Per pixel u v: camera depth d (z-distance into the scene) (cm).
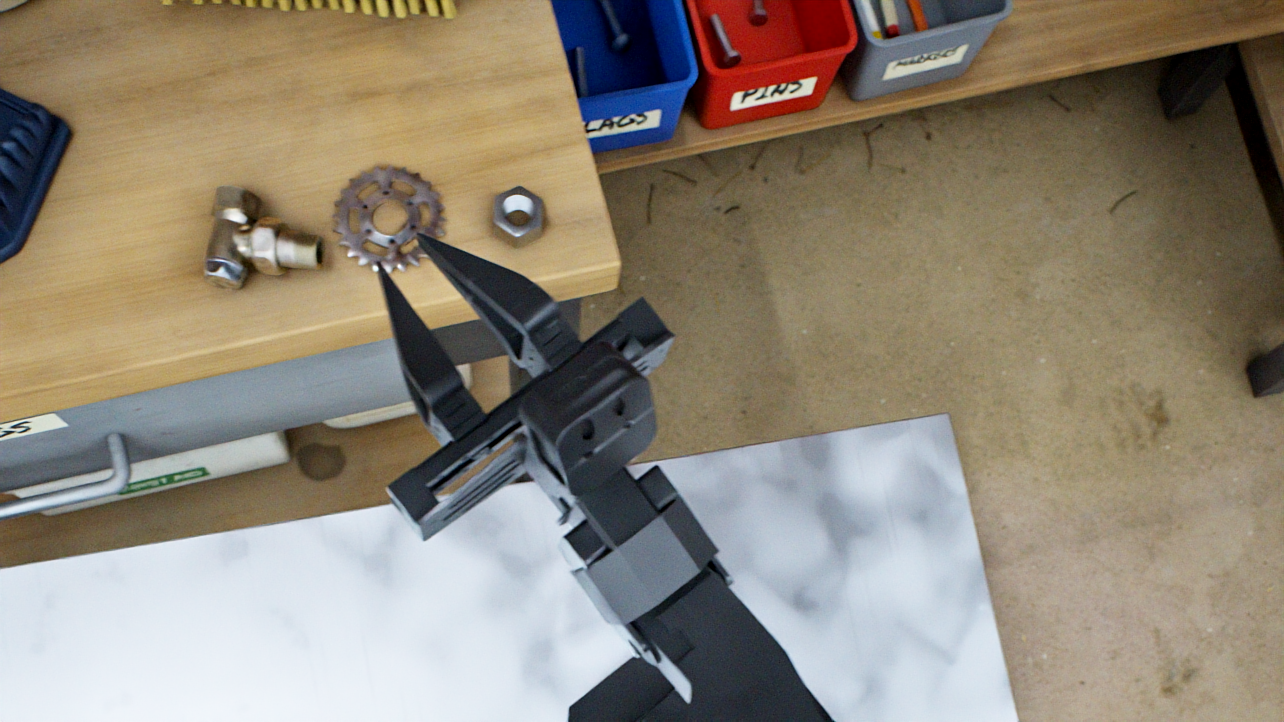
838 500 88.3
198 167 75.9
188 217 75.5
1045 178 180.5
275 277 75.5
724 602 54.9
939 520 88.7
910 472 89.0
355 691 84.2
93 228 75.0
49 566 83.7
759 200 176.8
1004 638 172.0
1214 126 183.5
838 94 130.6
